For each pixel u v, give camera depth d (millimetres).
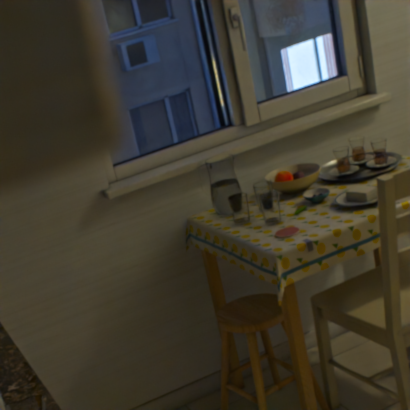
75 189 2812
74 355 2988
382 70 3156
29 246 2806
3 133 86
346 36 3091
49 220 2807
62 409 3031
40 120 87
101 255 2918
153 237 2978
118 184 2872
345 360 3223
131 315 3033
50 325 2918
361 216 2525
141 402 3155
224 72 2967
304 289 3304
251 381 3257
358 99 3169
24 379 1676
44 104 87
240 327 2716
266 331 2973
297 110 3123
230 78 2979
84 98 89
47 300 2887
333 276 3342
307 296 3319
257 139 2977
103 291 2961
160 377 3157
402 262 2322
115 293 2982
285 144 3082
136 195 2906
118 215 2901
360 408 2886
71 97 88
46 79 87
